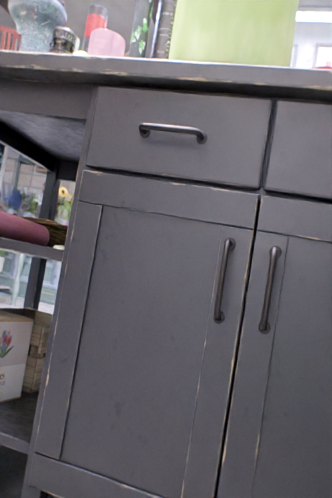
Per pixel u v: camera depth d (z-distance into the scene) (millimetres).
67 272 942
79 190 954
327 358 792
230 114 881
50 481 905
